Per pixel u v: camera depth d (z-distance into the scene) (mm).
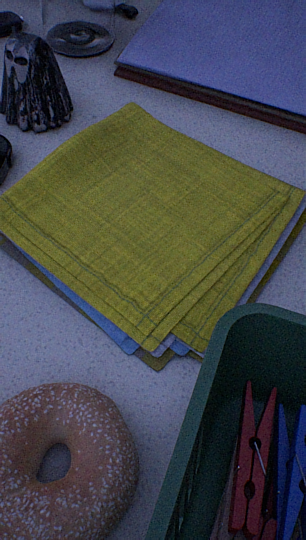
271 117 473
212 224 371
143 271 343
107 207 373
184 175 398
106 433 267
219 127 465
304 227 399
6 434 265
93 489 250
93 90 487
